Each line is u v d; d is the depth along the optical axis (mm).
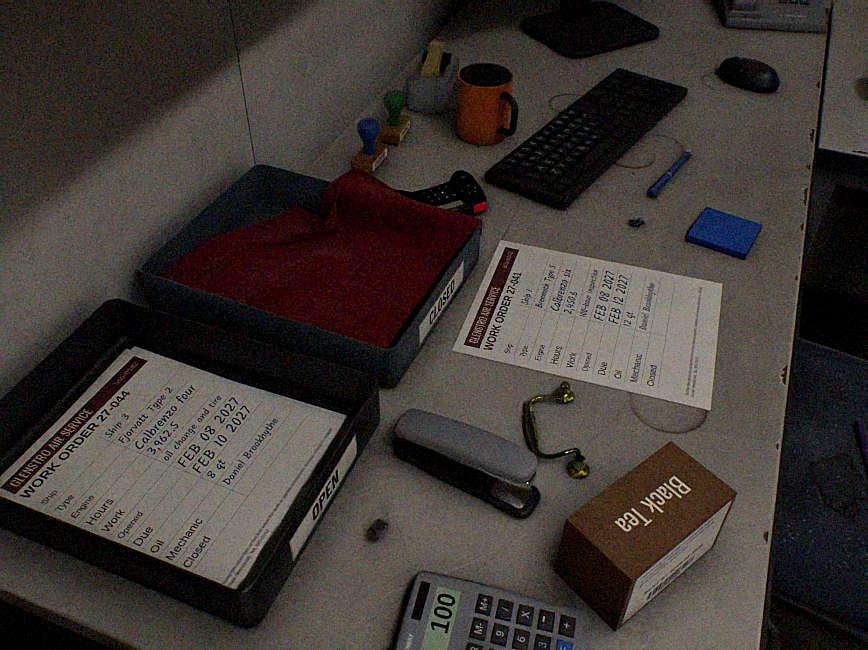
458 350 904
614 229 1077
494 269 1010
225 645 654
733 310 960
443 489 768
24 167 747
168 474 768
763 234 1072
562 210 1108
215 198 1052
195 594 655
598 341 917
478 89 1168
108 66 813
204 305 896
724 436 819
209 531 723
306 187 1066
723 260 1030
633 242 1056
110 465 775
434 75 1335
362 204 1036
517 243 1050
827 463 1136
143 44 851
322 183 1050
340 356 854
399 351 833
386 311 946
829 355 1294
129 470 771
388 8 1395
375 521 733
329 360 866
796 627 1456
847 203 1907
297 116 1197
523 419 833
